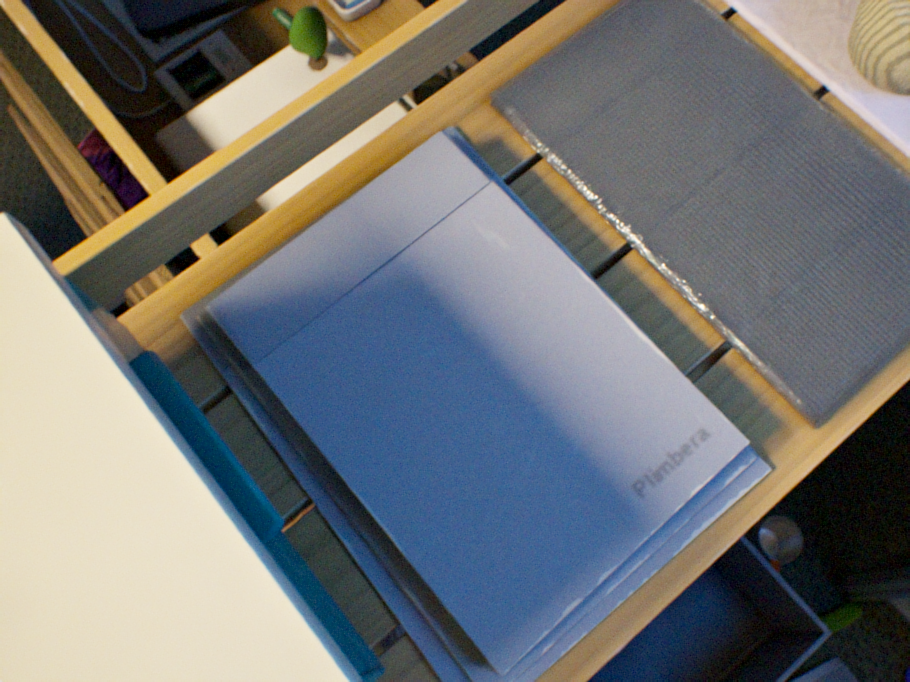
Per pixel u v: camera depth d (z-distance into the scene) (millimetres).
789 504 1715
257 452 418
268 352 405
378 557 395
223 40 1191
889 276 443
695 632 1628
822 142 471
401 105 871
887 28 438
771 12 502
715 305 439
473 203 432
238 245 457
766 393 422
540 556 373
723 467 402
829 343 431
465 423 393
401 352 405
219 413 425
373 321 411
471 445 390
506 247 423
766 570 1415
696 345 432
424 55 430
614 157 471
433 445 390
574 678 379
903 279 442
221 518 263
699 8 505
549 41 499
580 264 445
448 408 396
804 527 1699
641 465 385
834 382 423
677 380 399
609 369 401
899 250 448
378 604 392
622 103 483
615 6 507
